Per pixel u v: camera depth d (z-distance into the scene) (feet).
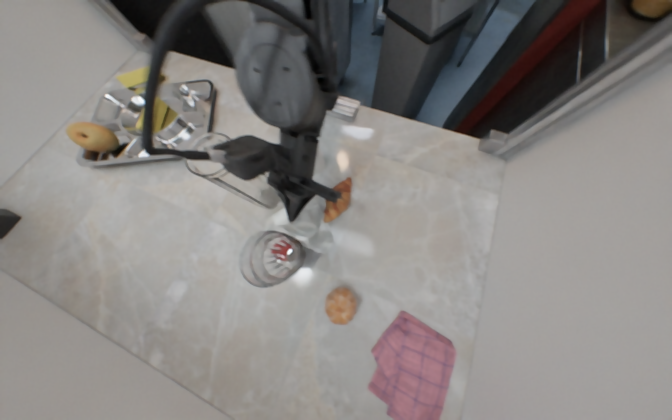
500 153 1.226
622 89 0.718
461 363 0.927
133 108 1.493
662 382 0.423
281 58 0.340
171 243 1.185
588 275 0.617
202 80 1.503
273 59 0.341
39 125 1.431
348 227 1.162
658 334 0.451
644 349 0.462
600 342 0.536
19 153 1.395
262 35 0.322
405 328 0.948
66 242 1.221
